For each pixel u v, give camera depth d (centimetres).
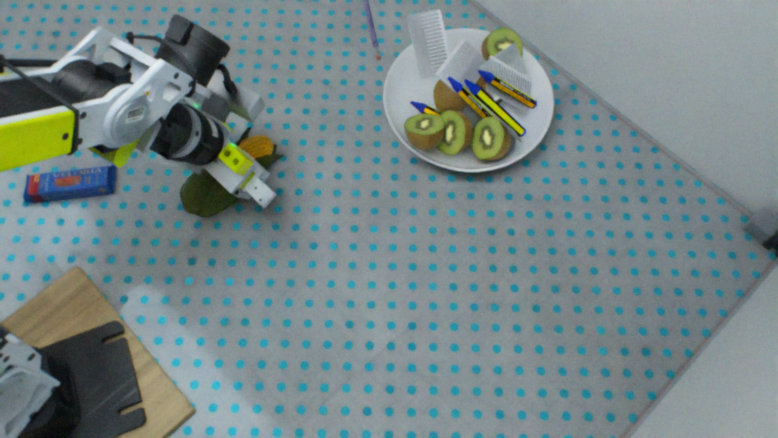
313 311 79.9
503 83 84.3
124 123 55.1
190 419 74.6
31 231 84.1
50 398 66.5
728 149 81.3
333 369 77.0
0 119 45.6
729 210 85.7
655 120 87.6
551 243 83.7
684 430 58.0
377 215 85.3
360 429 74.2
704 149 84.3
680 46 76.4
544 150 89.4
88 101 52.3
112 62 55.9
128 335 76.8
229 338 78.5
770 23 66.0
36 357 62.3
